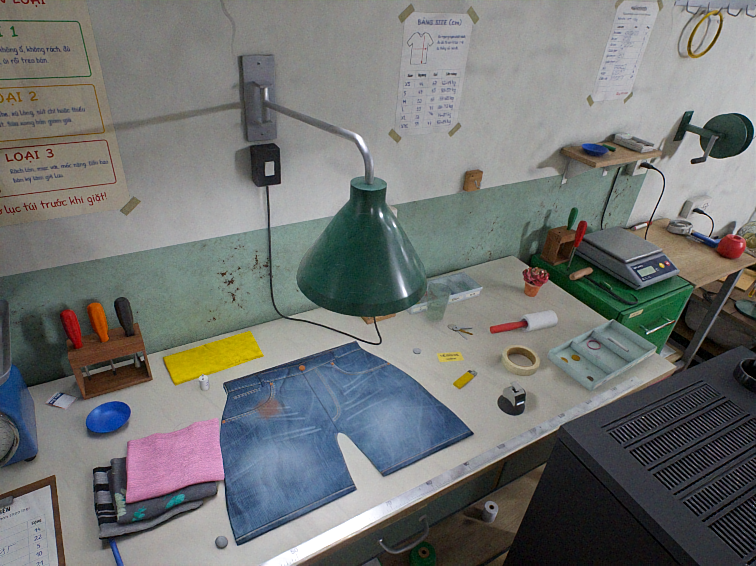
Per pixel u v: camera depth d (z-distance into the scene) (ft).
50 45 2.797
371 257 2.421
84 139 3.126
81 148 3.144
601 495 2.571
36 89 2.869
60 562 2.740
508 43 4.418
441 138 4.593
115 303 3.543
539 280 5.176
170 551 2.846
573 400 4.096
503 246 5.934
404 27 3.833
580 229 5.654
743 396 3.027
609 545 2.591
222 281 4.193
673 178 7.160
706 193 7.951
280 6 3.306
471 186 5.022
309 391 3.944
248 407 3.761
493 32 4.276
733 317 7.414
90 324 3.790
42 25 2.734
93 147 3.175
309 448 3.492
